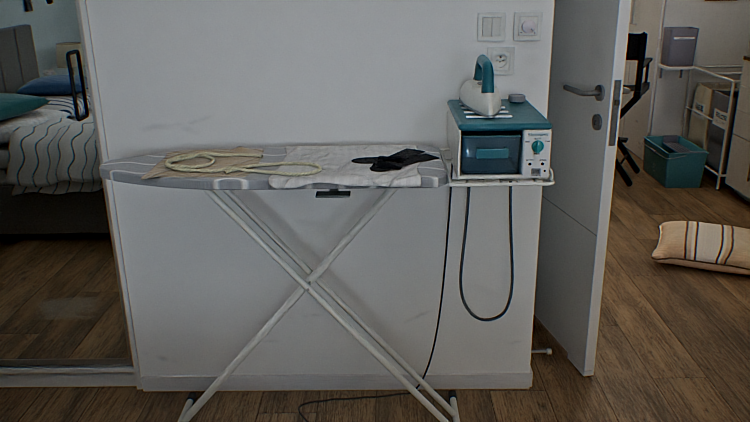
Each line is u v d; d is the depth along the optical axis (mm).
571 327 2582
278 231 2293
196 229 2294
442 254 2315
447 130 2075
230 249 2316
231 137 2190
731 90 4308
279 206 2265
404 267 2332
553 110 2585
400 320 2397
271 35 2086
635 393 2434
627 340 2772
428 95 2141
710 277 3304
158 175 1856
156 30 2084
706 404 2369
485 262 2323
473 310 2382
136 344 2438
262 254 2321
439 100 2146
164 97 2151
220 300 2379
